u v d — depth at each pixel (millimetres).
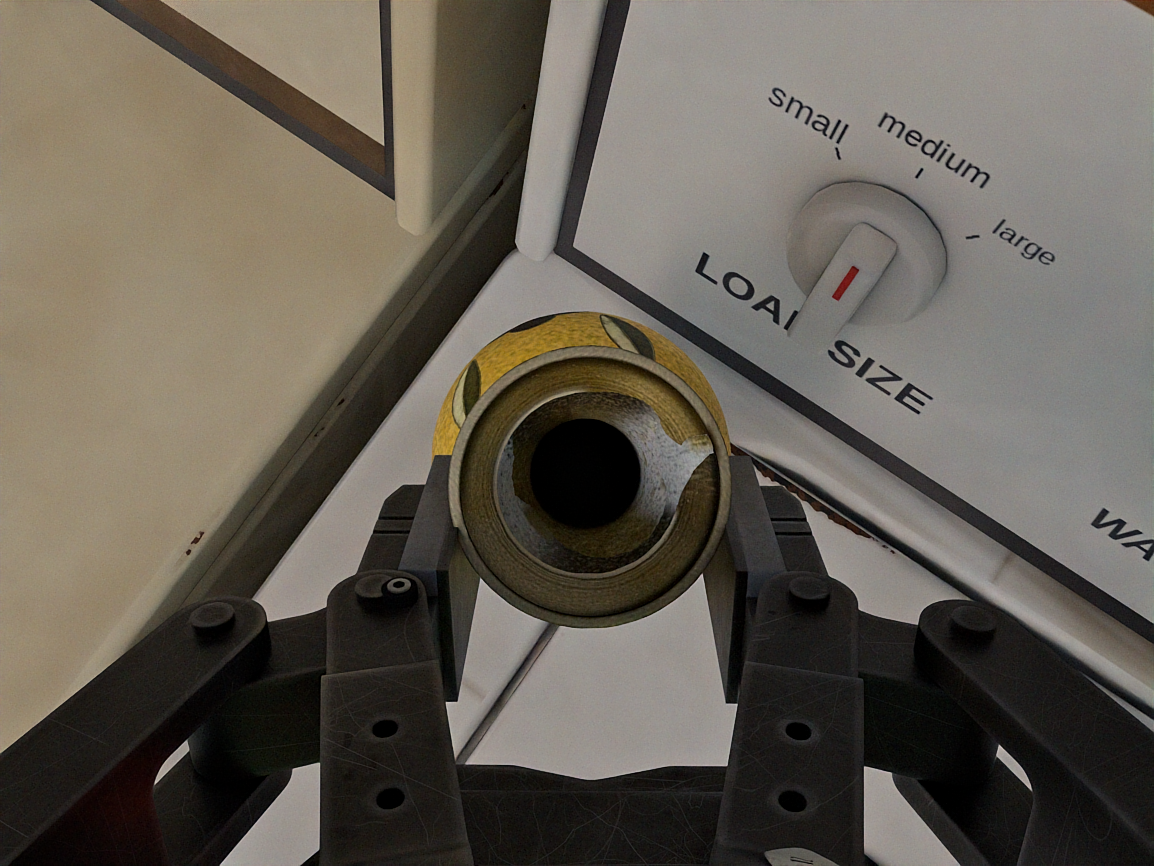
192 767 123
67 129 340
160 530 313
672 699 298
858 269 218
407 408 318
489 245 387
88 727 102
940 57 199
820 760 90
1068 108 192
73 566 312
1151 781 95
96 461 318
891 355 271
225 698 112
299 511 377
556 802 94
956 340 253
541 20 306
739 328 300
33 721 303
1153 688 296
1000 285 232
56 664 306
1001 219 219
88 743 100
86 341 325
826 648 113
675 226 282
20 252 332
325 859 80
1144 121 185
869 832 290
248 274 328
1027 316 234
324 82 303
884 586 303
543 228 311
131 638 313
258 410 319
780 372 304
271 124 338
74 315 327
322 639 123
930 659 115
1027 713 103
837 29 207
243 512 331
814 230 236
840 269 222
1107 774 96
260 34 304
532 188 298
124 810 99
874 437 301
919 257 226
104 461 318
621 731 297
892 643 122
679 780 98
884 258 220
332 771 89
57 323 327
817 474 313
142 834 102
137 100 341
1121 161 193
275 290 327
